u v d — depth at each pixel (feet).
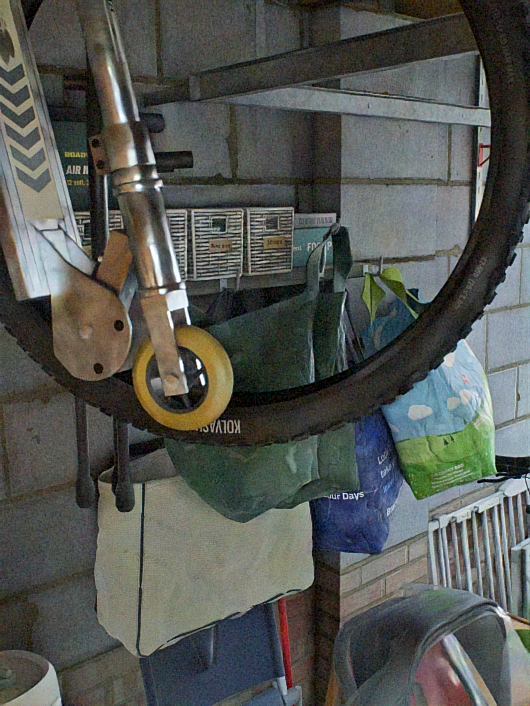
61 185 2.512
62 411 5.697
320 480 5.409
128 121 2.192
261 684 7.473
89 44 2.189
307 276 5.685
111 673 6.295
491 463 6.006
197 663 6.398
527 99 2.348
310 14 6.759
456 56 3.730
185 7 5.927
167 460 5.794
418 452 5.966
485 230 2.454
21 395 5.471
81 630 6.053
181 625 5.426
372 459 5.951
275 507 4.982
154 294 2.234
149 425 2.864
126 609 5.184
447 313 2.522
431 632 4.716
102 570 5.202
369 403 2.648
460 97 8.296
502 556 10.156
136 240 2.233
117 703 6.375
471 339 9.028
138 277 2.265
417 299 7.333
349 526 6.062
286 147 6.780
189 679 6.312
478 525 9.667
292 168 6.859
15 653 3.439
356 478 5.450
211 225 5.322
